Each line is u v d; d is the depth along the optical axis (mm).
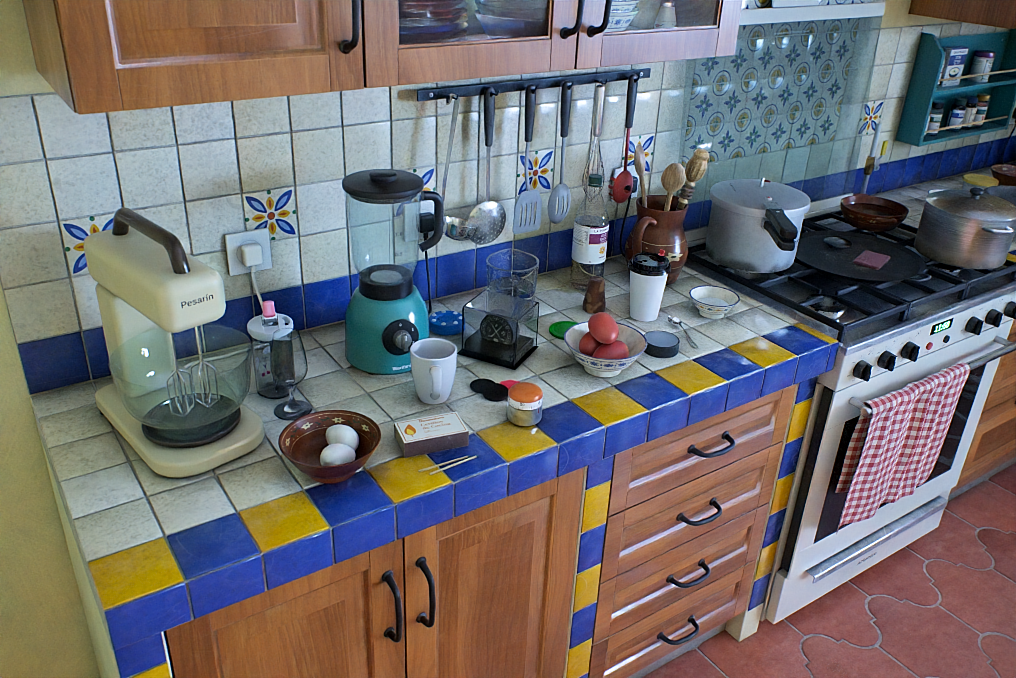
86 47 1095
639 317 1920
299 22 1235
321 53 1270
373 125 1717
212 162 1568
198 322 1290
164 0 1125
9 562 1669
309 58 1262
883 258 2211
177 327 1268
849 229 2576
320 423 1431
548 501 1599
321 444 1422
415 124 1768
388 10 1300
